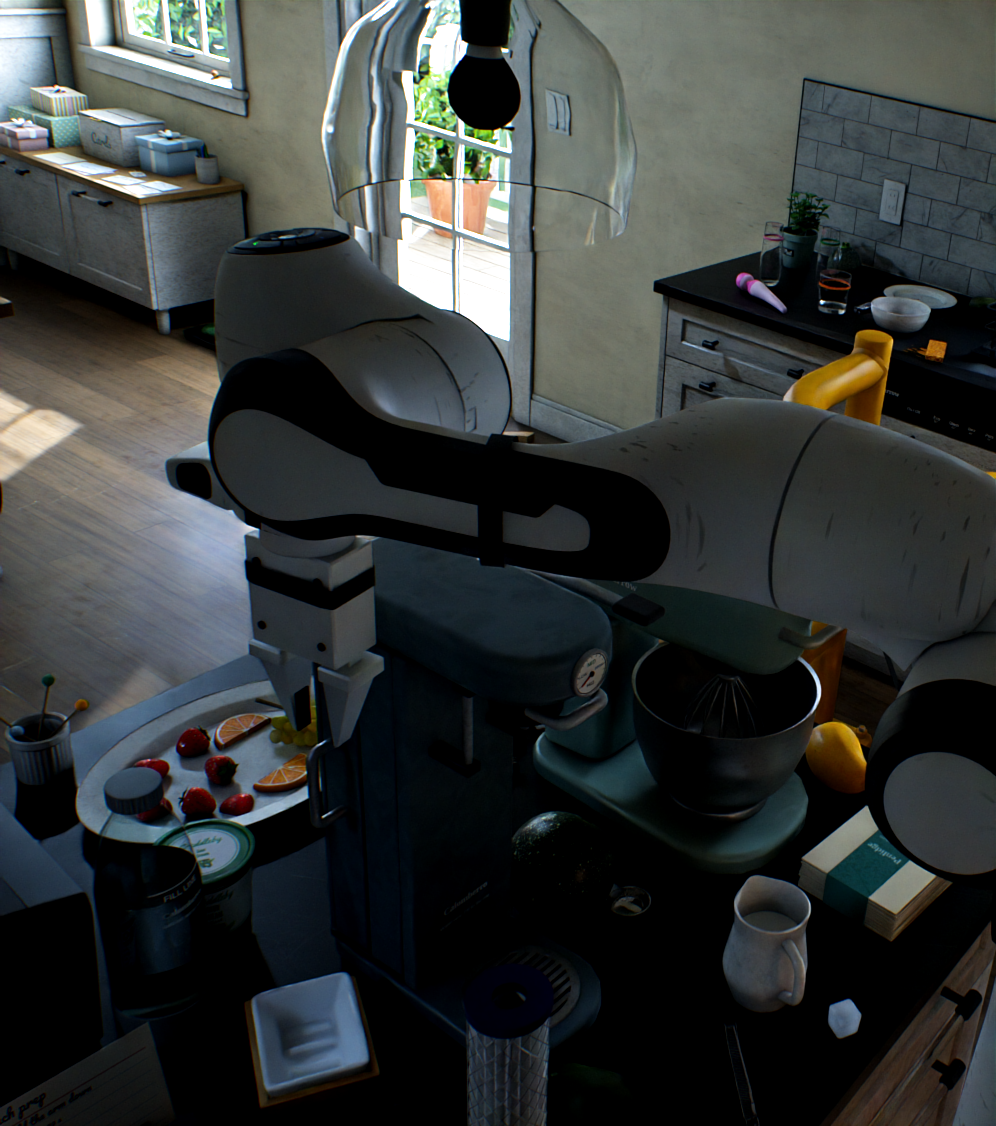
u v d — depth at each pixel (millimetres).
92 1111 1063
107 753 1500
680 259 4164
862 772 1609
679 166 4047
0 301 3203
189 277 5095
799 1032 1297
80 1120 1056
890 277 3731
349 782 1187
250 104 5018
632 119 4083
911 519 640
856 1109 1399
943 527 639
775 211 3915
